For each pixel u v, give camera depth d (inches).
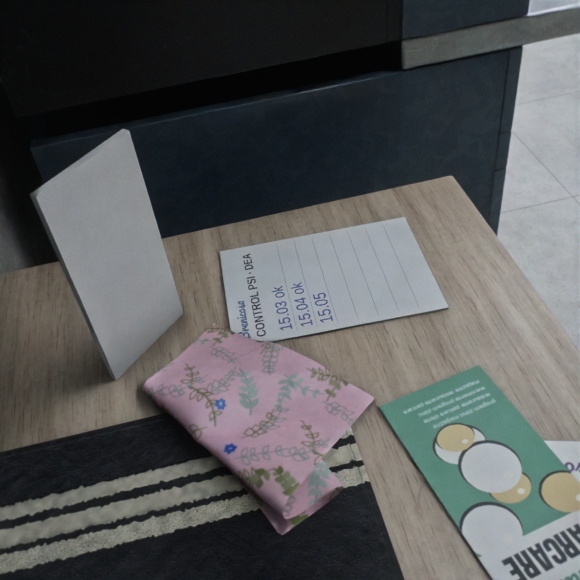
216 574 19.28
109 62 30.00
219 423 22.43
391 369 24.08
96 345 26.54
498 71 34.36
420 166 37.27
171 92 56.43
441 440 21.67
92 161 20.77
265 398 23.04
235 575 19.20
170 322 26.77
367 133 35.17
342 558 19.21
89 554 20.14
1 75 29.41
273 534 19.95
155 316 25.85
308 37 31.13
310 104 33.40
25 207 39.47
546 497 19.91
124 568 19.71
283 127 33.93
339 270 27.94
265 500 20.22
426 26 31.96
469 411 22.34
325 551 19.41
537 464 20.70
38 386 25.34
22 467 22.63
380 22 31.37
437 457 21.25
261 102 32.78
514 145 95.58
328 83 33.24
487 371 23.55
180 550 19.92
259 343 24.99
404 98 34.26
